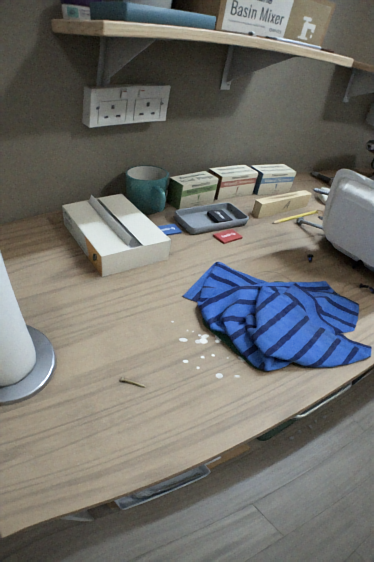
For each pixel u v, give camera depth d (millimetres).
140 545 856
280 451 1186
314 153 981
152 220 719
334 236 630
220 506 1001
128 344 489
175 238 681
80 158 647
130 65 529
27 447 354
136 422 403
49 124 553
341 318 571
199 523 943
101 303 538
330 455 1180
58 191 680
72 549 815
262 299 544
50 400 408
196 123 713
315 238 745
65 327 495
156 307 546
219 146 797
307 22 458
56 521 876
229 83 656
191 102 661
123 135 653
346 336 546
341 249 706
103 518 915
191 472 1039
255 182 829
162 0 387
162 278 595
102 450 369
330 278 650
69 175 664
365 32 680
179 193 731
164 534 898
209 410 428
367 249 587
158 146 716
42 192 661
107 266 568
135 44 407
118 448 374
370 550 889
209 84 641
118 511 945
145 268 608
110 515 928
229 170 793
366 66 666
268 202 750
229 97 692
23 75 449
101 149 655
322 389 467
